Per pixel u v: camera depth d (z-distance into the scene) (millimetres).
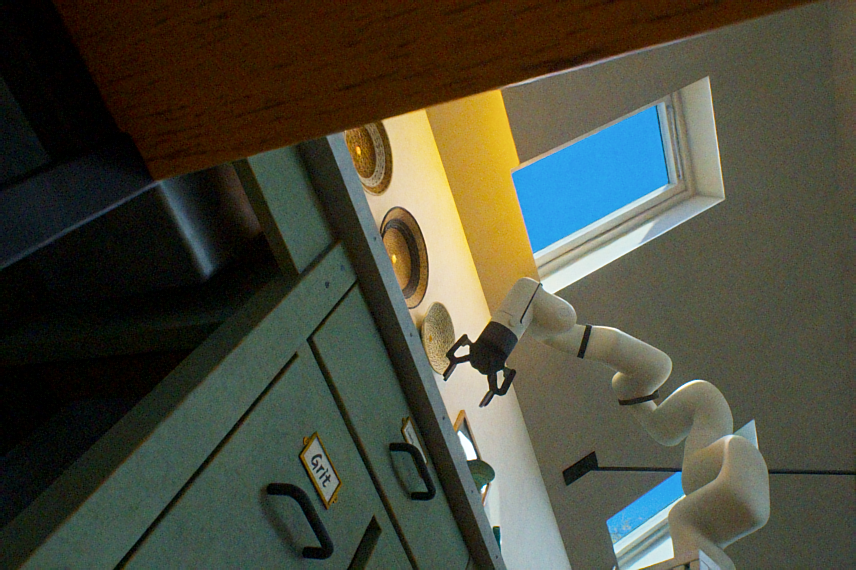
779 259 3596
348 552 664
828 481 4415
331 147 682
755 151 3298
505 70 174
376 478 736
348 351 713
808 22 3218
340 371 694
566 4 161
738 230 3397
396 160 2202
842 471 2826
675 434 1328
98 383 843
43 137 218
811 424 4150
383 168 2027
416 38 178
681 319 3392
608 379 3282
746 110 3197
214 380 525
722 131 3167
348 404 700
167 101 219
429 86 184
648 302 3259
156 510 457
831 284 3854
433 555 835
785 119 3328
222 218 686
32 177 197
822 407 4152
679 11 153
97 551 413
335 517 651
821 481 4378
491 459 2651
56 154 220
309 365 654
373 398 749
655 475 3634
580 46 165
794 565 4516
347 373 706
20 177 194
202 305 718
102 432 631
